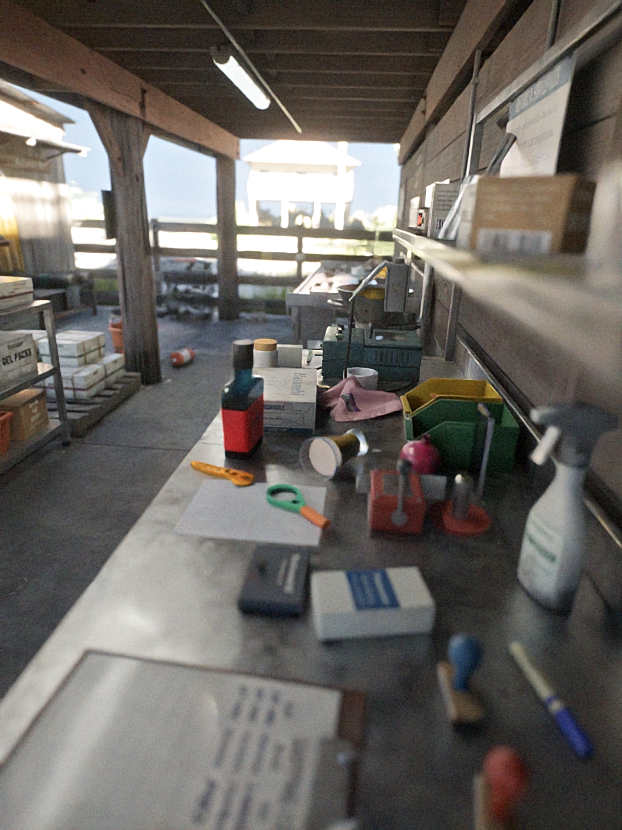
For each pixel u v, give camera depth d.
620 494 0.765
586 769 0.483
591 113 0.951
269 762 0.472
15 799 0.435
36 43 2.488
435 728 0.517
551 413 0.611
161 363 4.929
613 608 0.676
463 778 0.471
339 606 0.615
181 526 0.831
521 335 1.273
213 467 1.014
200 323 6.758
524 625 0.654
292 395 1.215
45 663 0.574
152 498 2.618
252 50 2.895
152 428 3.456
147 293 4.077
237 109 4.809
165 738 0.490
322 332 2.904
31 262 6.274
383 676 0.573
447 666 0.557
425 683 0.567
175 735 0.493
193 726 0.502
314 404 1.179
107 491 2.667
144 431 3.405
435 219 1.398
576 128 1.019
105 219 3.857
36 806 0.430
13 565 2.094
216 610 0.659
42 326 5.860
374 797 0.453
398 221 5.925
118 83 3.314
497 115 1.657
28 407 2.844
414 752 0.493
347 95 3.988
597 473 0.840
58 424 3.052
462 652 0.505
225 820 0.425
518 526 0.867
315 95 4.006
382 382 1.588
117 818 0.424
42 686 0.546
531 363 1.188
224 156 6.354
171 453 3.111
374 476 0.886
